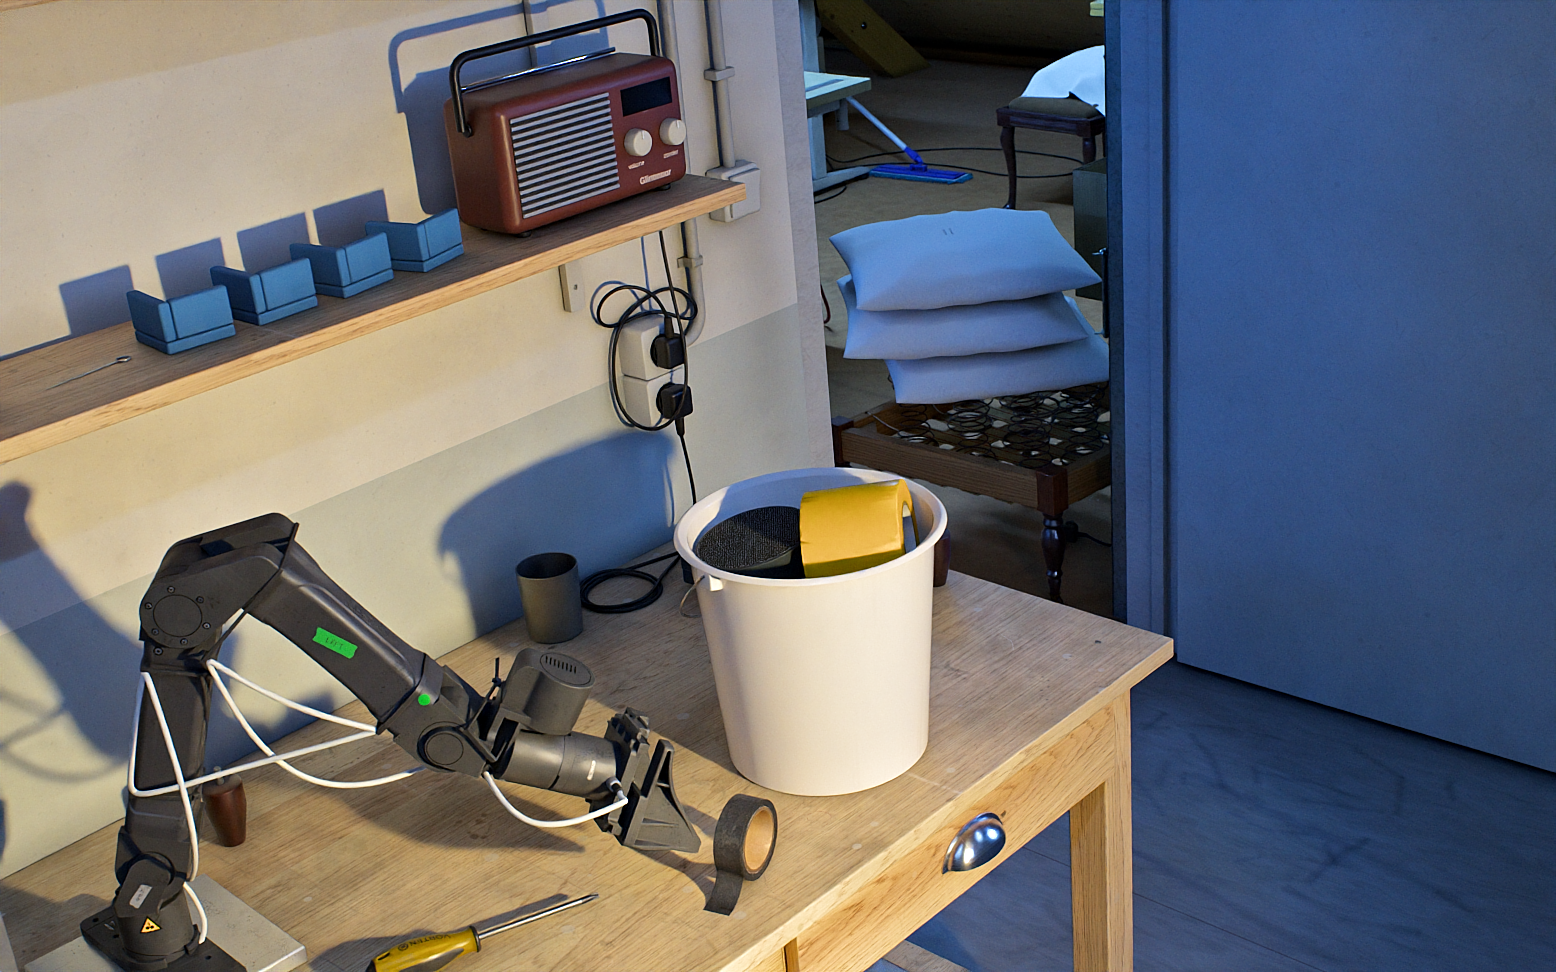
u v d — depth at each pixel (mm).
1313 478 3397
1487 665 3308
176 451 1985
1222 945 2960
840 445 4223
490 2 2156
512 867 1892
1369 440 3298
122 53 1846
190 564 1597
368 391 2149
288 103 1993
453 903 1844
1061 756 2134
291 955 1761
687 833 1771
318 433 2111
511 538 2357
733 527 1996
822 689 1902
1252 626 3600
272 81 1973
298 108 2003
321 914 1844
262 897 1877
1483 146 2982
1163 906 3060
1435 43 2972
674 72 2158
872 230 4131
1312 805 3287
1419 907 3009
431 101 2126
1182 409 3525
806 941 1850
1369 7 3020
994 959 2970
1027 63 9002
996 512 4477
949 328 3901
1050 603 2318
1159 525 3698
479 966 1751
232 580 1581
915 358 3929
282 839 1969
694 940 1762
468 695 1711
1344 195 3163
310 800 2034
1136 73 3390
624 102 2109
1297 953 2929
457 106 2000
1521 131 2935
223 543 1632
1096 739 2184
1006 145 6623
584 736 1737
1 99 1768
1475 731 3370
